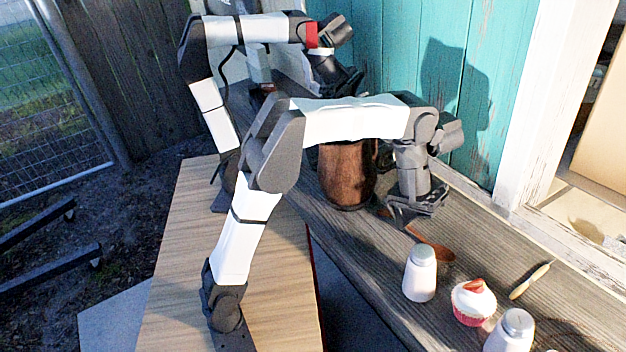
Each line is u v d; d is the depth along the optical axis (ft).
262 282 2.689
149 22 7.679
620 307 2.019
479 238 2.486
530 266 2.278
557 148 2.359
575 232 2.300
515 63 2.082
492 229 2.529
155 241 7.060
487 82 2.291
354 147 2.459
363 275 2.379
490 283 2.225
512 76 2.130
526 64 1.994
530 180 2.394
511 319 1.675
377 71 3.196
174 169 8.773
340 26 2.879
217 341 2.349
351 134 1.907
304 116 1.660
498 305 2.114
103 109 7.968
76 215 7.926
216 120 2.999
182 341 2.411
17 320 6.056
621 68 2.309
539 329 1.983
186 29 2.669
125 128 8.504
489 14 2.098
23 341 5.744
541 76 1.949
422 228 2.611
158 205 7.851
